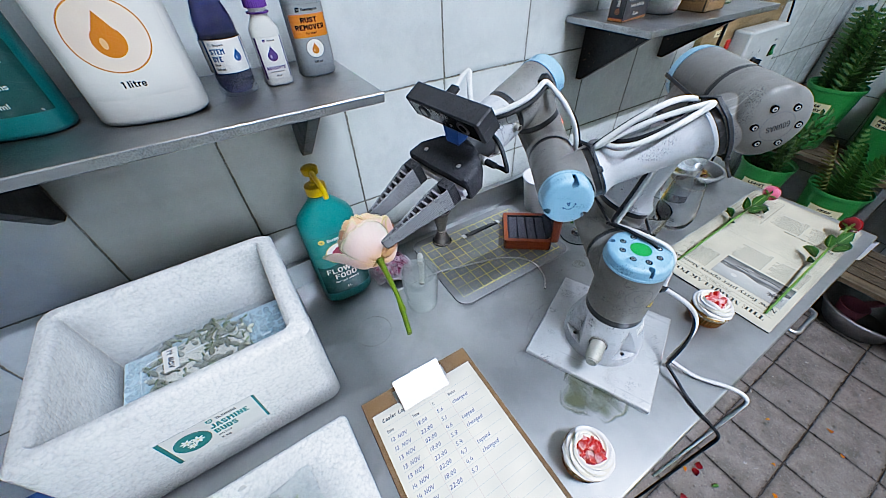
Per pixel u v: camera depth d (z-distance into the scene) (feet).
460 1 1.945
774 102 1.120
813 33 4.879
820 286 2.317
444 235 2.624
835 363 4.913
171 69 1.091
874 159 4.603
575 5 2.388
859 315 5.216
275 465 1.505
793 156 5.242
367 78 1.903
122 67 1.024
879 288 4.640
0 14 0.957
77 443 1.147
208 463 1.549
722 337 2.046
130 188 1.600
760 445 4.163
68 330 1.545
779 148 5.005
